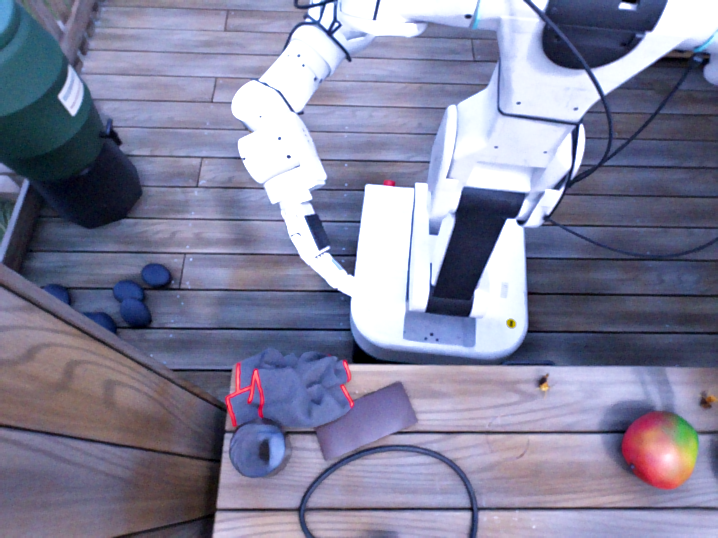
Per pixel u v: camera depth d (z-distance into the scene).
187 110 2.136
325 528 0.733
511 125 0.675
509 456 0.786
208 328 1.743
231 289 1.800
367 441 0.780
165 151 2.041
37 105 1.340
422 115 2.175
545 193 0.830
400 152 2.086
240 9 2.414
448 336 1.529
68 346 0.489
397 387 0.818
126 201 1.881
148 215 1.912
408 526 0.738
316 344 1.723
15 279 0.416
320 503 0.747
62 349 0.479
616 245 1.937
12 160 1.449
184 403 0.828
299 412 0.771
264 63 2.270
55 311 0.473
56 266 1.809
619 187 2.055
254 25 2.370
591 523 0.750
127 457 0.621
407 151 2.089
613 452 0.794
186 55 2.272
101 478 0.558
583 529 0.746
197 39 2.316
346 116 2.156
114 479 0.588
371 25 0.538
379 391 0.814
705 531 0.751
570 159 0.763
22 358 0.422
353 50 0.814
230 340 1.717
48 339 0.457
